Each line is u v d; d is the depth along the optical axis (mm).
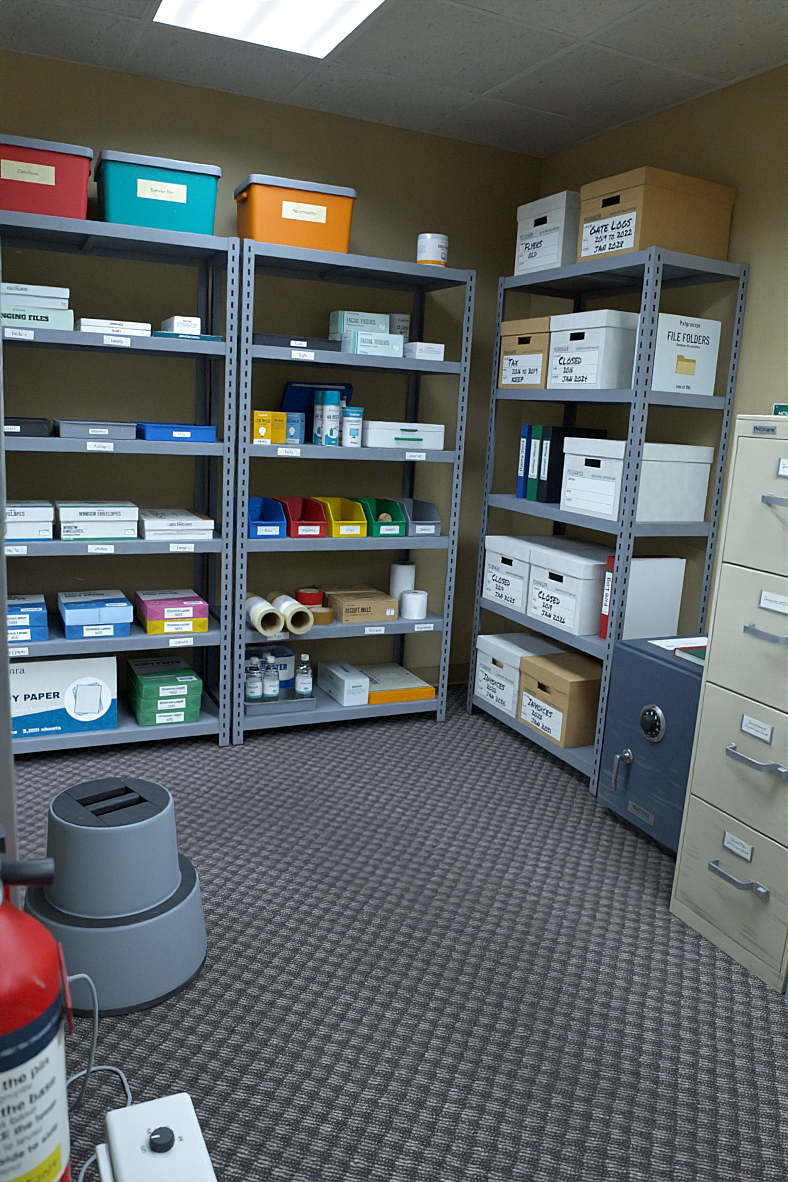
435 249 3300
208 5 2498
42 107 2978
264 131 3314
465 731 3591
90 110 3044
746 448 2035
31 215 2635
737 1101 1657
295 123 3357
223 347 2971
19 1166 624
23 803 2726
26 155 2661
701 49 2606
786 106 2660
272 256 3174
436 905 2299
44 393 3181
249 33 2684
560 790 3065
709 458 2994
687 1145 1547
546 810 2901
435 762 3253
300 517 3543
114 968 1788
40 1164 639
